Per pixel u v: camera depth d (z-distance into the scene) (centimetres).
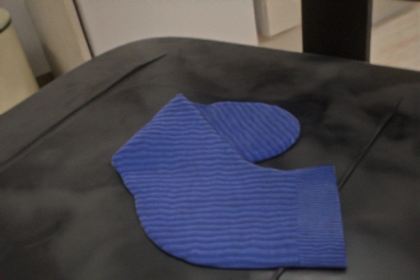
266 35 152.0
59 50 139.9
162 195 34.0
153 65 52.4
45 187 37.9
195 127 38.3
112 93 48.2
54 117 47.0
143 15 122.0
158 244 30.8
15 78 137.4
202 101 44.0
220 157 35.7
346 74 45.2
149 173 36.2
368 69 45.5
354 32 56.1
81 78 53.8
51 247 32.6
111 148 40.6
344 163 34.3
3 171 40.6
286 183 32.8
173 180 35.2
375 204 31.2
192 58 52.7
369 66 46.1
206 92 45.2
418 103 39.4
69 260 31.3
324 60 48.4
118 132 42.3
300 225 29.5
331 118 38.8
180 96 40.5
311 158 35.2
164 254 30.4
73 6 111.4
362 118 38.4
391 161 34.1
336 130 37.4
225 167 35.1
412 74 43.7
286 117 39.0
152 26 124.5
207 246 29.6
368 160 34.4
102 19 117.0
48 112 48.4
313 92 42.8
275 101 42.2
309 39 60.0
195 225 31.2
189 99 44.7
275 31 144.7
